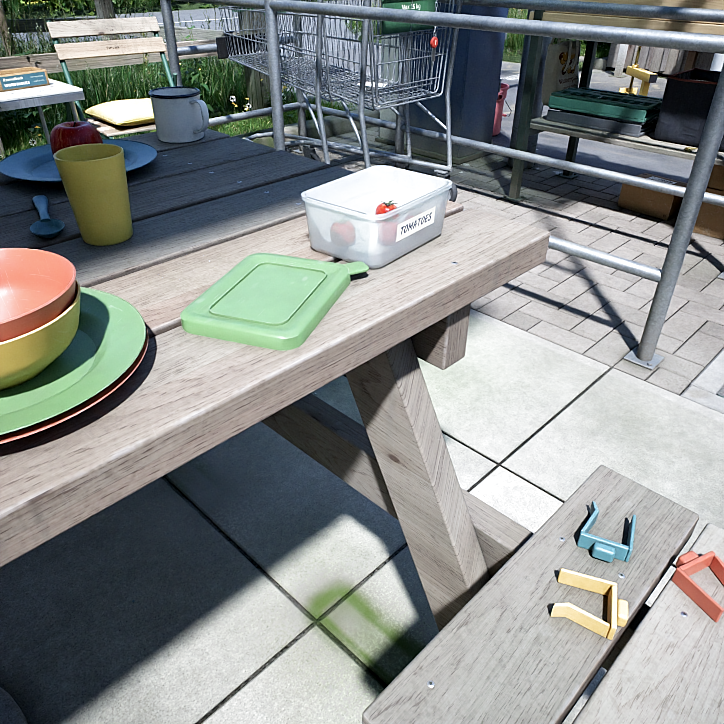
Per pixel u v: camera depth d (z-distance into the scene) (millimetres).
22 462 422
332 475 1479
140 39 2646
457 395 1745
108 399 481
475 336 2013
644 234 2745
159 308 603
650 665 618
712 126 1511
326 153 2714
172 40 2971
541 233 768
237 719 1009
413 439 769
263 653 1104
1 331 419
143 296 624
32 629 1141
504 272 728
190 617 1163
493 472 1490
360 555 1284
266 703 1030
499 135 4192
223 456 1531
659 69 6123
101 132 2463
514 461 1522
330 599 1197
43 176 936
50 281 520
